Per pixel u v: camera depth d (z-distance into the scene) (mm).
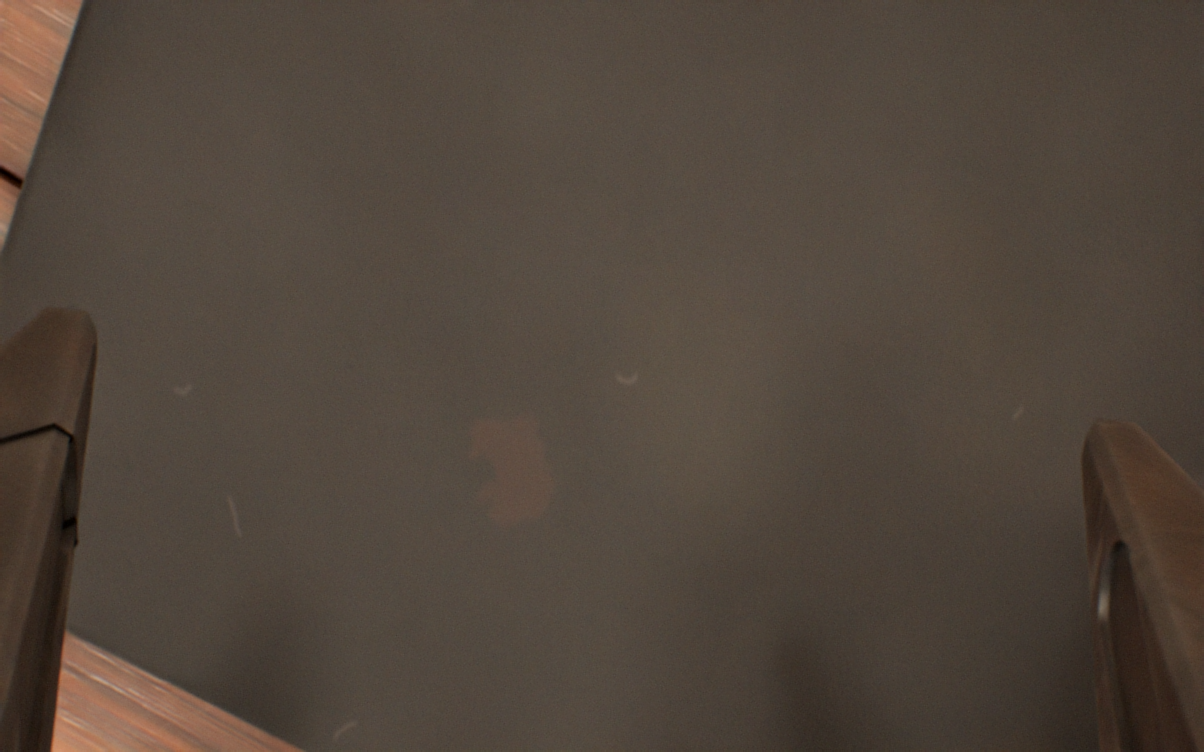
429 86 397
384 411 404
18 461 148
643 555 413
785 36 403
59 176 392
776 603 417
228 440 401
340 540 406
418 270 401
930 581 420
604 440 409
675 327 408
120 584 402
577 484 409
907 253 411
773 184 406
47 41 393
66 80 390
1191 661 148
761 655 418
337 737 411
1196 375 420
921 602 420
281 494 404
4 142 394
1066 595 423
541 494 409
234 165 395
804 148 406
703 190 405
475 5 396
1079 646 425
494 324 404
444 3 396
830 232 409
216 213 396
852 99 406
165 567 403
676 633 415
